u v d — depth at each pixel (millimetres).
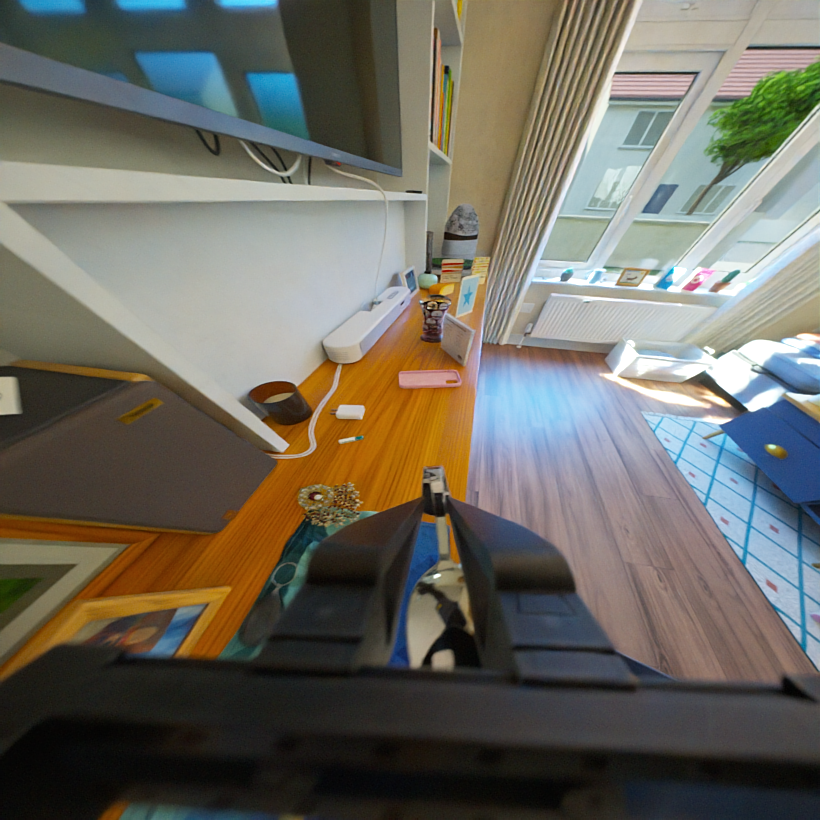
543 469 1183
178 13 223
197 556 281
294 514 321
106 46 189
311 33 361
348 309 678
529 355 2054
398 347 684
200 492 256
